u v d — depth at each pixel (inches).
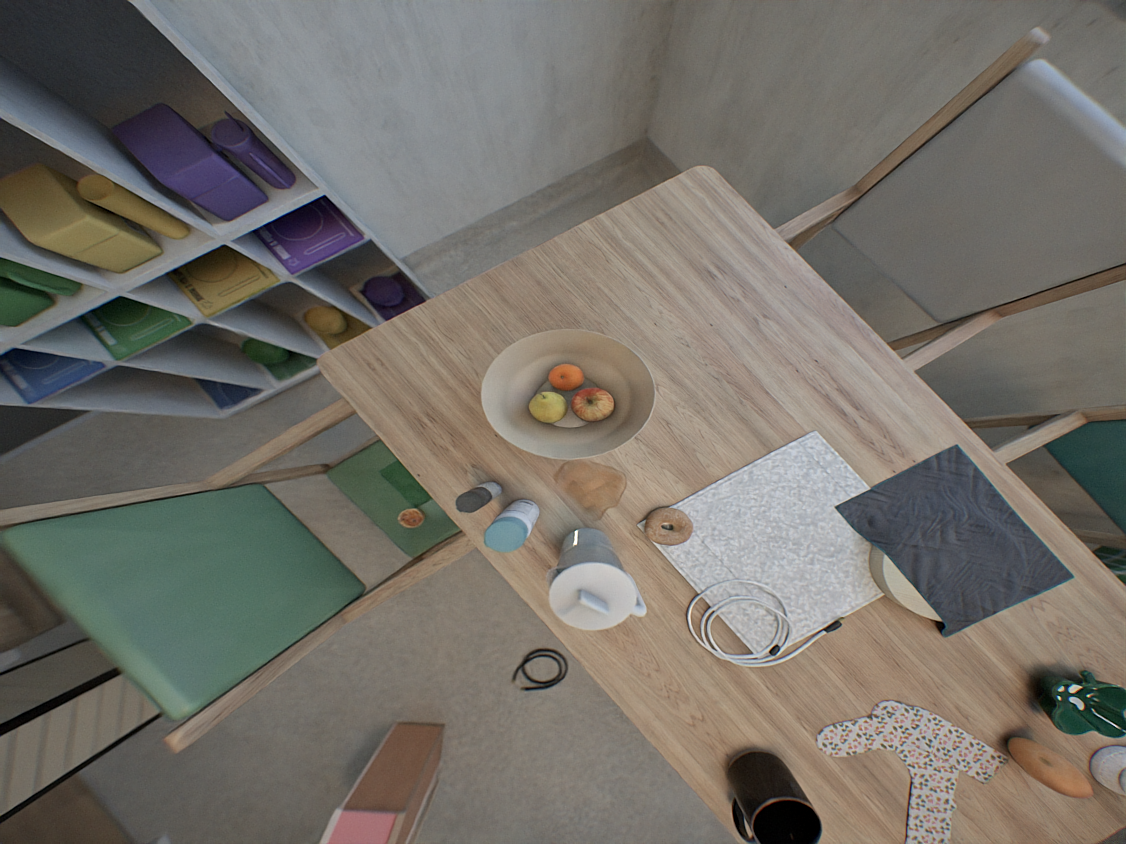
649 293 19.25
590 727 46.70
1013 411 35.55
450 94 30.62
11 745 27.98
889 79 25.56
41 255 21.15
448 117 32.35
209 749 46.71
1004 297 21.90
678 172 47.08
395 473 30.43
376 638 47.41
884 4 23.26
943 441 18.76
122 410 35.29
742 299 19.21
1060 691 17.77
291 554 22.46
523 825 46.07
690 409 18.90
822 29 26.42
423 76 28.42
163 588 16.50
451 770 46.47
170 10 19.67
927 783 17.75
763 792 15.78
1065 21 18.87
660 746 17.98
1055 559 18.36
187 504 20.32
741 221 19.45
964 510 17.76
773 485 18.51
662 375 19.00
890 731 17.78
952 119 18.33
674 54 36.36
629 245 19.40
